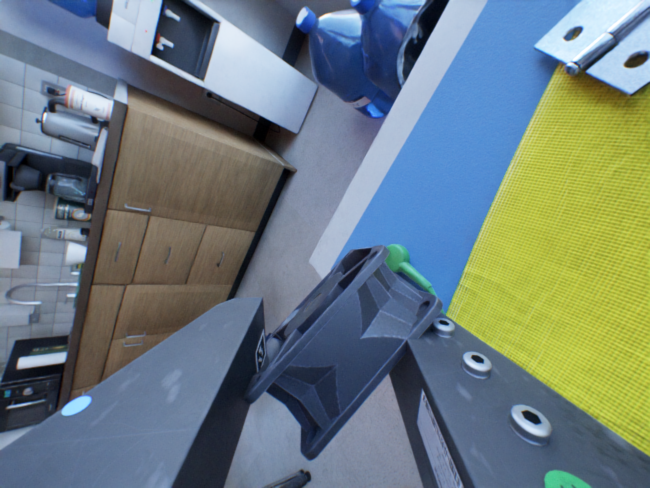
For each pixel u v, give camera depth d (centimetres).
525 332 11.1
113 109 100.6
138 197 123.4
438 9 57.8
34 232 159.1
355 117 130.6
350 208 20.3
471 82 14.5
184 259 154.3
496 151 13.1
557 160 11.1
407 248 16.0
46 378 163.5
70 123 116.9
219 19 116.5
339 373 7.1
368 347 7.2
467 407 5.3
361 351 7.2
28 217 153.7
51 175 120.5
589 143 10.4
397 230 16.7
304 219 150.6
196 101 165.8
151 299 157.4
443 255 14.4
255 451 155.6
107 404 5.3
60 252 172.0
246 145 152.3
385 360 7.2
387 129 18.7
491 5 14.3
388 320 7.5
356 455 104.0
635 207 9.4
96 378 168.6
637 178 9.4
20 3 113.4
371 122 122.2
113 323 153.2
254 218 163.8
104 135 116.3
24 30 117.7
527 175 11.8
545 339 10.6
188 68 129.3
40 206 153.8
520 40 13.0
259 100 143.2
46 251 167.6
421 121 16.5
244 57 128.8
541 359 10.5
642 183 9.3
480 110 14.0
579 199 10.4
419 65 17.4
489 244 12.6
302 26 85.7
